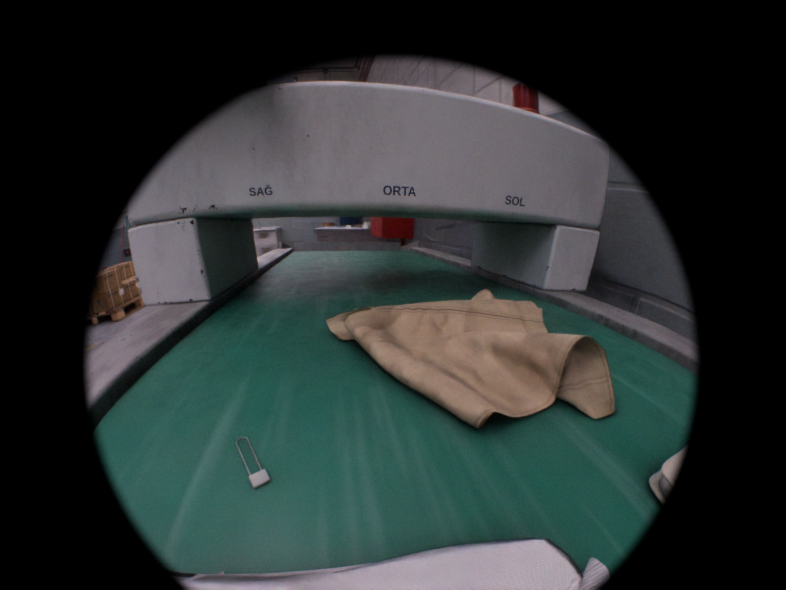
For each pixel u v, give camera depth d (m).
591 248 0.416
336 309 0.352
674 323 0.378
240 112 0.249
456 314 0.281
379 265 0.730
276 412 0.160
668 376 0.207
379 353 0.200
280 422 0.152
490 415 0.159
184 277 0.319
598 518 0.099
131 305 3.266
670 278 0.374
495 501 0.109
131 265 3.309
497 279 0.567
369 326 0.234
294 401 0.170
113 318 2.636
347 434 0.145
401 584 0.070
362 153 0.299
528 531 0.097
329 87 0.257
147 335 0.235
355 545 0.093
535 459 0.130
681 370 0.218
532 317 0.293
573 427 0.151
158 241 0.292
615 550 0.084
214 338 0.259
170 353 0.228
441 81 1.092
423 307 0.278
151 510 0.095
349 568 0.076
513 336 0.197
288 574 0.073
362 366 0.214
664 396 0.179
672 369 0.219
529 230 0.451
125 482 0.105
